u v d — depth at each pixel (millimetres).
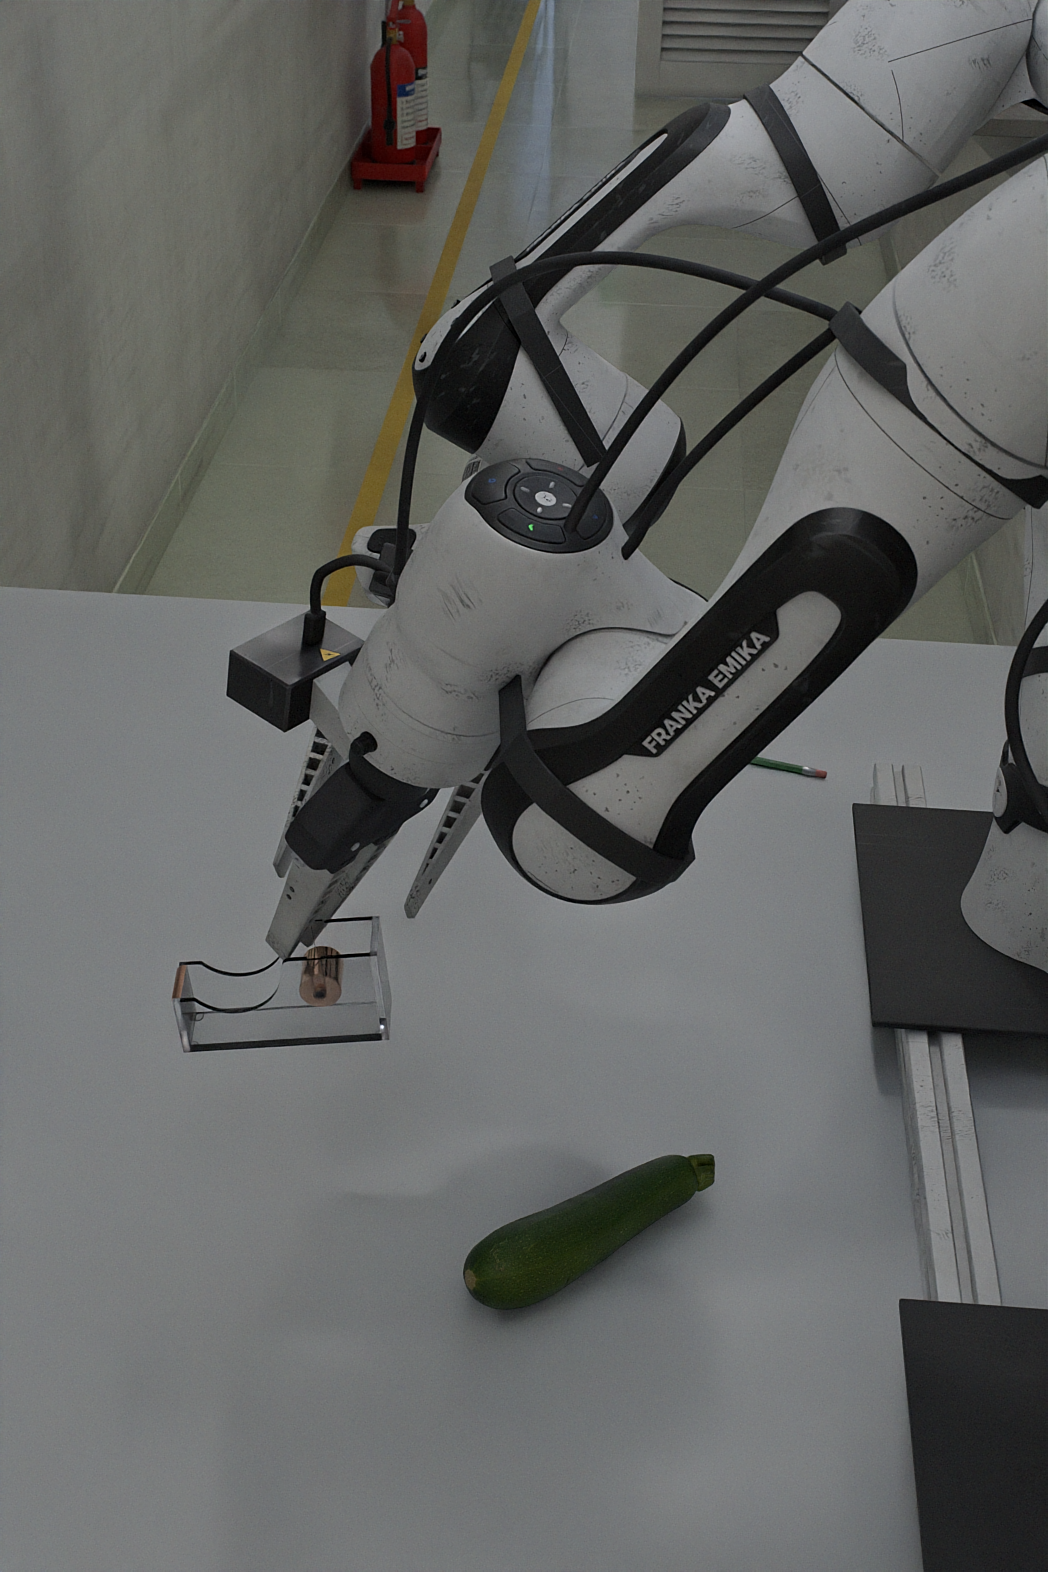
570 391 1274
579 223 1252
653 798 948
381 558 1281
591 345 5287
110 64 3605
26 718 1911
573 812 952
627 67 7883
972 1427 1174
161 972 1590
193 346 4383
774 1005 1575
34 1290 1307
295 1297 1308
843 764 1879
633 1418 1233
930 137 1217
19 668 1991
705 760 933
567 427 1284
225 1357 1264
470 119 7167
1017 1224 1381
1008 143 3504
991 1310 1250
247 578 4106
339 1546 1150
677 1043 1533
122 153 3719
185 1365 1258
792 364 936
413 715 1056
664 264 945
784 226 1243
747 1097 1483
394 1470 1196
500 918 1662
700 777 938
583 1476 1195
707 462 4663
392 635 1053
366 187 6434
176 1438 1211
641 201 1240
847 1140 1447
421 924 1652
